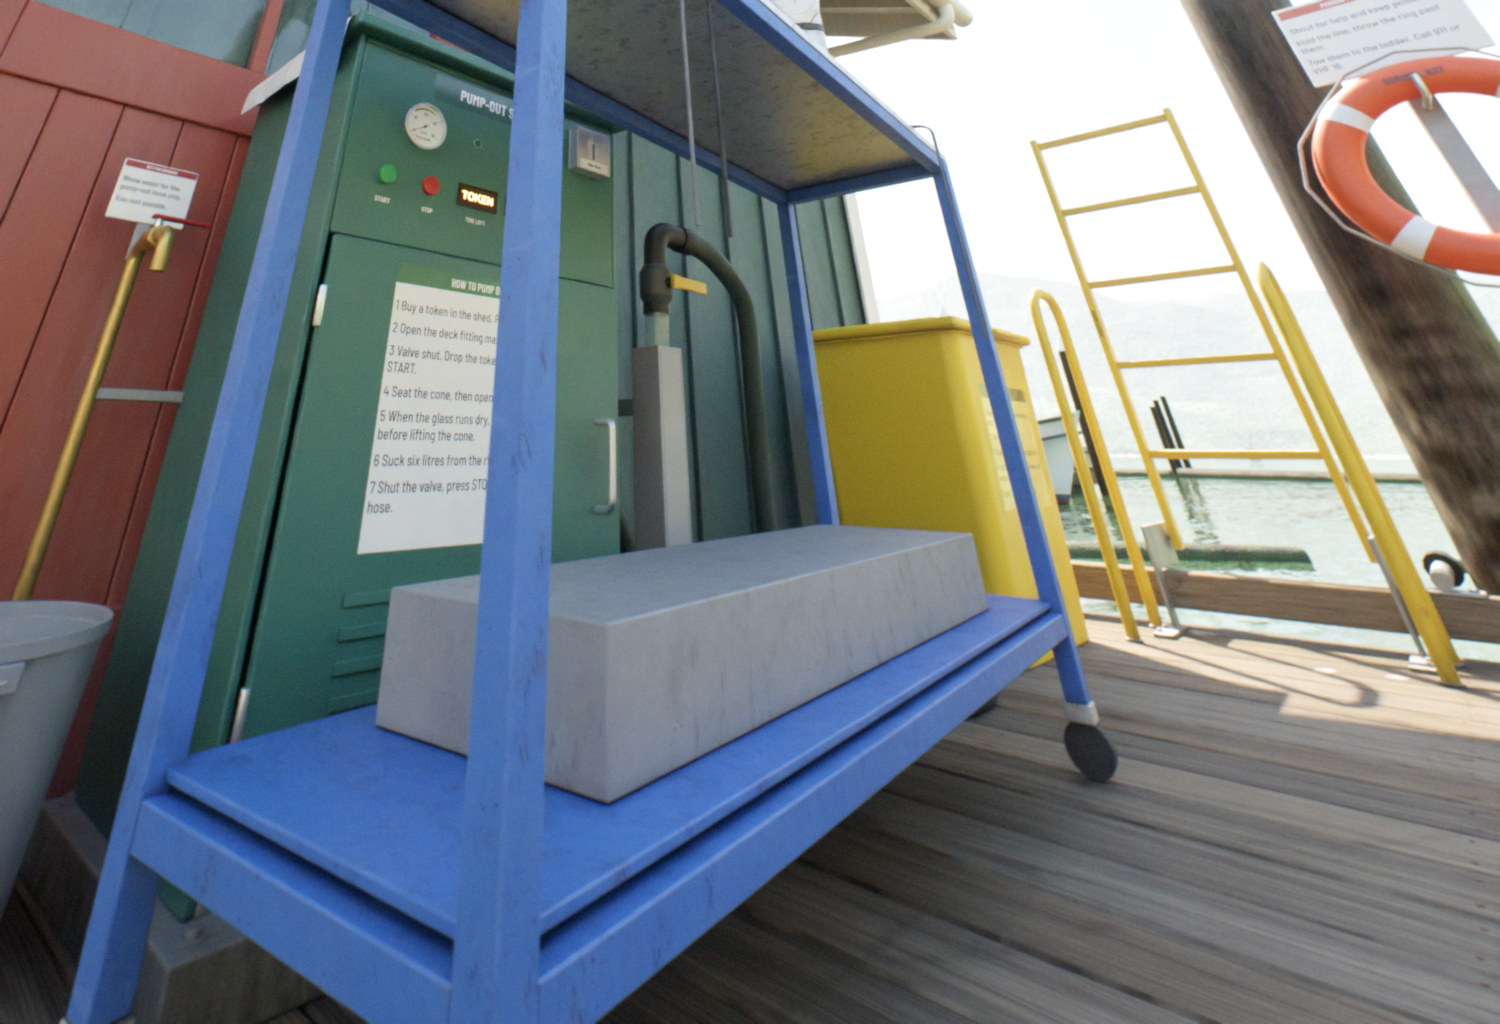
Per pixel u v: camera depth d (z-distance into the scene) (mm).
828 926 783
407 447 965
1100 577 2305
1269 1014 662
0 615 868
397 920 416
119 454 1143
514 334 514
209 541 648
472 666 626
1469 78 2014
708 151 1620
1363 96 2148
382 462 936
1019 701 1498
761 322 2558
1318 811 1040
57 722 722
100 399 1075
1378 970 720
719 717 629
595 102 1344
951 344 2060
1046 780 1135
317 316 942
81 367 1151
